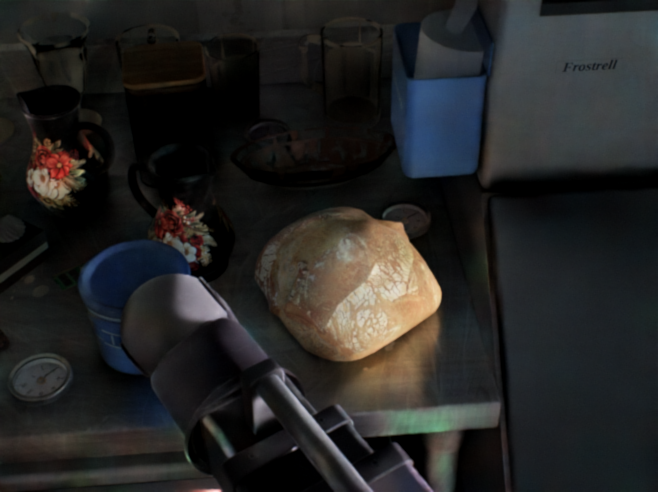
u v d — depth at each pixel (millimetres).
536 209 1070
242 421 565
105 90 1420
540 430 1046
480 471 1204
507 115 1027
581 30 968
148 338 633
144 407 964
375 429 971
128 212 1206
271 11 1390
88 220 1195
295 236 1032
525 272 1063
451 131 1042
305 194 1228
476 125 1040
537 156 1066
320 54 1410
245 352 604
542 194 1073
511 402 1049
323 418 552
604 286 1065
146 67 1166
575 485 1042
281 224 1183
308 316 972
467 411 964
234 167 1276
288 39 1390
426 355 1012
